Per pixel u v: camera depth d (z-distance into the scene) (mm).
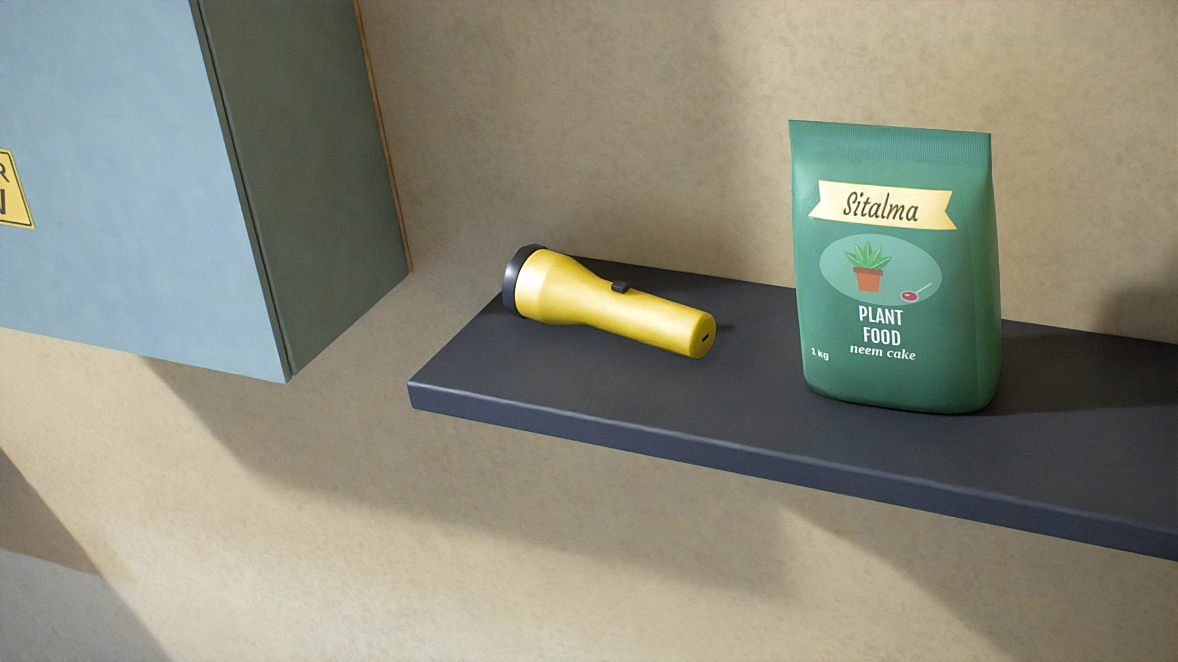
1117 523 1132
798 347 1341
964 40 1245
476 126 1487
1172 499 1139
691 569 1622
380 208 1545
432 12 1451
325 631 1926
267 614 1961
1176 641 1409
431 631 1841
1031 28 1218
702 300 1415
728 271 1438
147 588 2045
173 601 2033
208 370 1804
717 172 1396
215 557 1954
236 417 1820
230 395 1807
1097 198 1256
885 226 1195
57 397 1947
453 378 1369
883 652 1561
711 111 1371
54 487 2034
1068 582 1431
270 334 1452
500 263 1549
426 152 1527
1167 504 1135
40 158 1479
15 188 1513
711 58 1348
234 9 1355
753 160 1375
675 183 1420
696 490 1571
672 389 1317
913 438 1229
